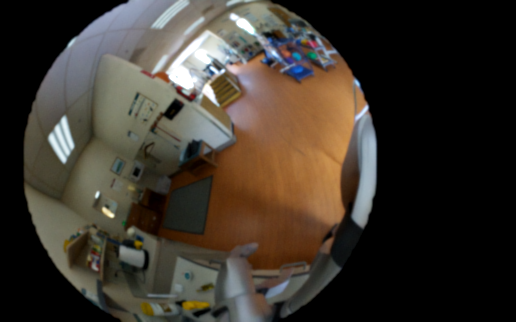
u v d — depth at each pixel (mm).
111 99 1550
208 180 2114
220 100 3239
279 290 52
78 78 653
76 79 622
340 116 520
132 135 2303
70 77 452
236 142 2018
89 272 235
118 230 2233
